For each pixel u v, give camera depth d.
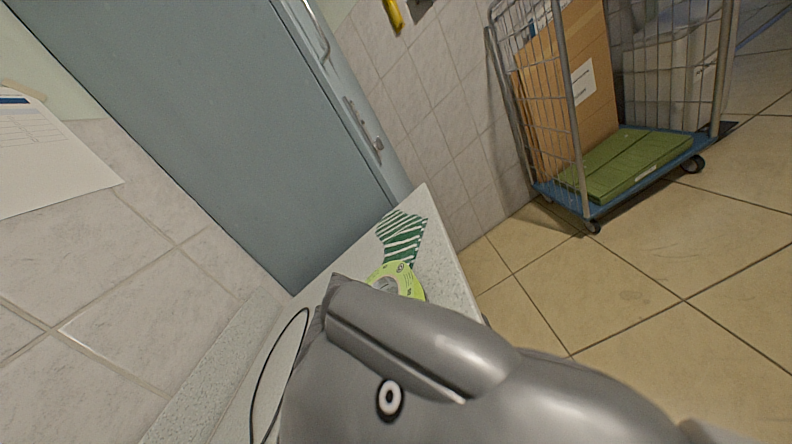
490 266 1.240
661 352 0.591
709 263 0.631
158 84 0.412
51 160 0.332
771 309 0.500
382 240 0.390
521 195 1.333
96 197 0.366
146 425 0.311
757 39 0.955
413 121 1.134
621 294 0.739
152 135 0.453
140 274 0.378
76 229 0.329
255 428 0.274
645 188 0.909
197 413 0.354
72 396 0.264
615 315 0.715
